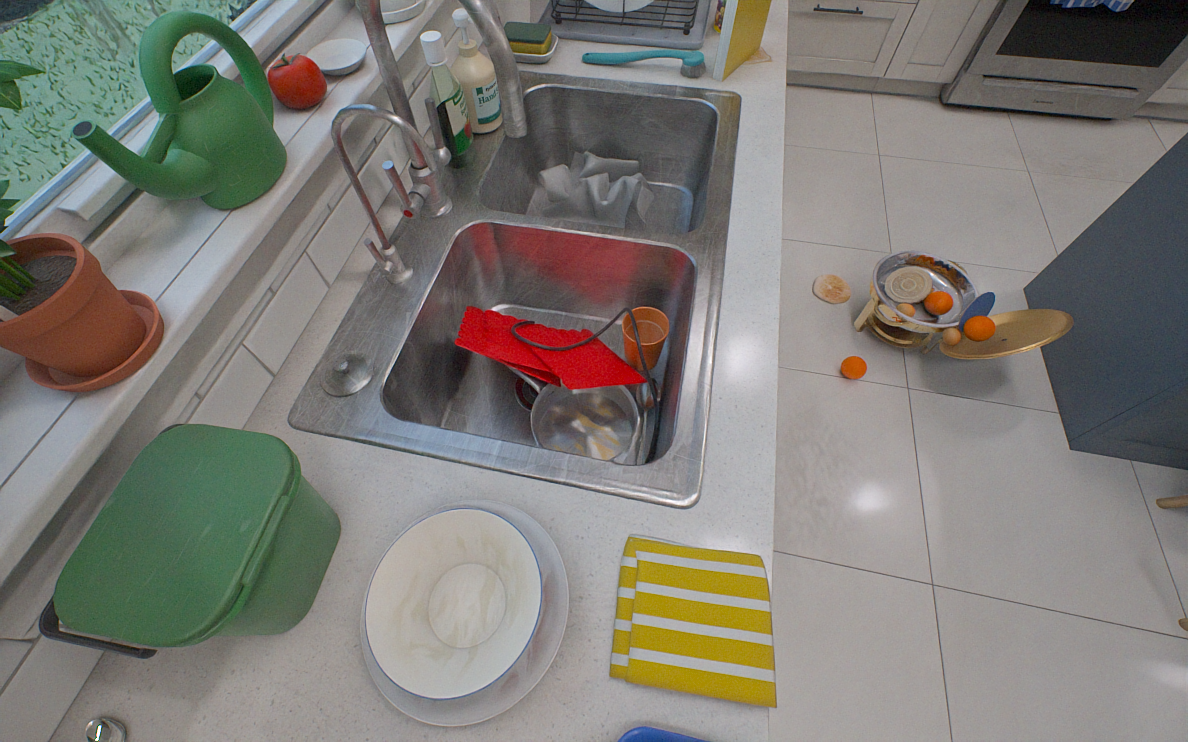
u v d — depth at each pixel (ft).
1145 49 7.033
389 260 2.382
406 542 1.613
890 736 3.924
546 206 3.663
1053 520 4.737
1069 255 5.528
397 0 2.544
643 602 1.692
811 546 4.672
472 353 3.013
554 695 1.585
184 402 1.788
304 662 1.649
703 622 1.660
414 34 2.619
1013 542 4.645
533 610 1.500
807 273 6.384
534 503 1.903
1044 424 5.241
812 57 7.950
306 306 2.332
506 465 1.970
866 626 4.320
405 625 1.561
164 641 1.216
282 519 1.387
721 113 3.138
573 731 1.536
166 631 1.226
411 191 2.521
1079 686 4.062
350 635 1.687
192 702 1.599
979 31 7.211
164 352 1.585
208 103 1.682
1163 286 4.415
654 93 3.268
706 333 2.275
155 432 1.701
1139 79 7.106
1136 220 4.788
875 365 5.663
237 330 1.959
